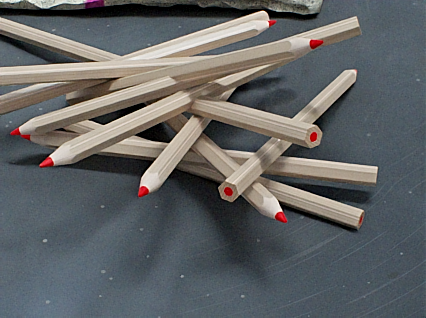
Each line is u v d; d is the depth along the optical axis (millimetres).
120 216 422
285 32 547
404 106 485
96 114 434
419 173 443
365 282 387
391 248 402
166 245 407
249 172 375
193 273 393
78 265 398
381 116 479
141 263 399
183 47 477
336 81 481
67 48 513
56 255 403
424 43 535
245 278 390
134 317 375
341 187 435
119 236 412
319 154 457
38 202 431
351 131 471
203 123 425
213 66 405
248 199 382
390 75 509
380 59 522
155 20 561
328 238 408
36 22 562
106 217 422
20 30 534
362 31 547
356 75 510
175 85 426
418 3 572
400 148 458
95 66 452
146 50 482
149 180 363
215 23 557
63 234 414
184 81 424
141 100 430
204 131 472
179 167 444
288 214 421
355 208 411
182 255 402
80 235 413
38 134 441
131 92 429
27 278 393
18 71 436
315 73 512
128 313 377
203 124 424
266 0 559
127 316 375
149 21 560
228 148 460
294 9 556
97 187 439
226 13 567
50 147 448
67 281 391
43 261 400
